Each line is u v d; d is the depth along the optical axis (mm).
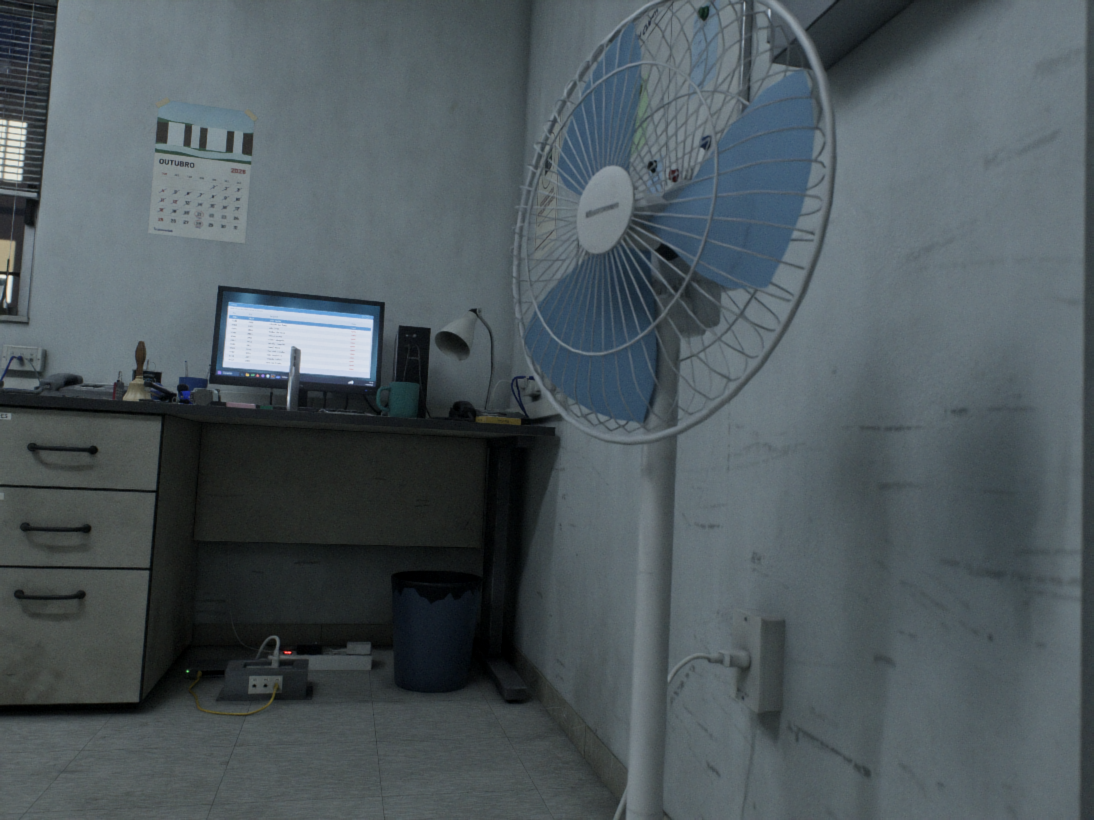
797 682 996
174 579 2209
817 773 943
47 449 1846
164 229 2650
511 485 2776
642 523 751
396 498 2589
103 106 2625
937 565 775
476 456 2656
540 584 2290
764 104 604
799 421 1029
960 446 756
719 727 1187
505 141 2940
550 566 2194
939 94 815
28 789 1477
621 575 1639
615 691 1630
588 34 2164
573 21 2337
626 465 1652
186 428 2237
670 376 753
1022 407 690
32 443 1875
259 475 2494
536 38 2852
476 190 2905
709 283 780
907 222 850
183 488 2250
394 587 2264
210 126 2700
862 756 866
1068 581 635
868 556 877
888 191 884
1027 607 671
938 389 789
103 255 2603
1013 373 701
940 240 800
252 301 2517
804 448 1014
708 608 1247
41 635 1863
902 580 822
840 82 988
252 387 2691
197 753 1692
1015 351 701
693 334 778
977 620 723
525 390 2482
